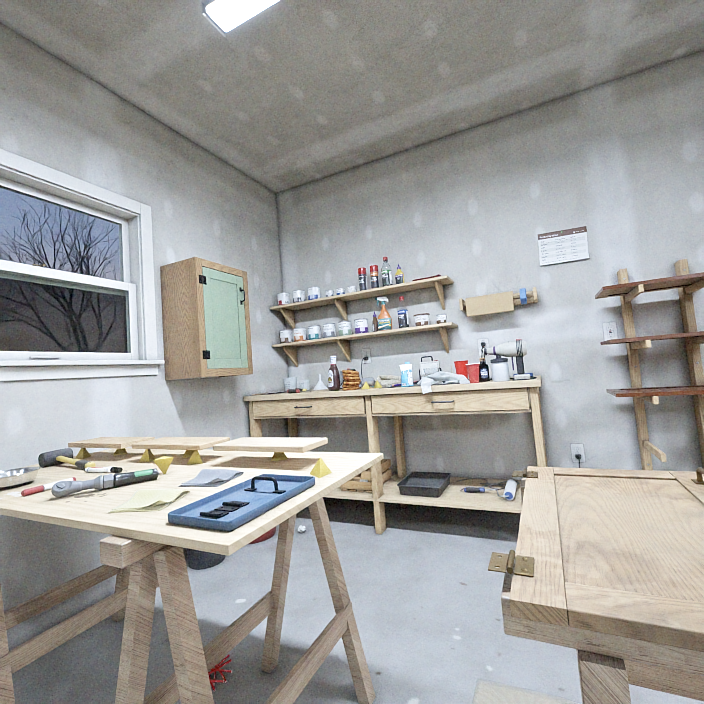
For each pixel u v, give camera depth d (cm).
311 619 161.0
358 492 256.5
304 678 99.1
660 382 225.9
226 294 242.3
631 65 229.4
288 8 177.5
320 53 203.6
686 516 62.4
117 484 108.7
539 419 202.3
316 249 333.2
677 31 207.3
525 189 261.1
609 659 41.9
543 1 183.9
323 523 126.3
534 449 254.1
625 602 41.4
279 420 324.5
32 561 164.4
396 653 137.9
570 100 250.7
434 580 183.2
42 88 186.5
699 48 220.4
